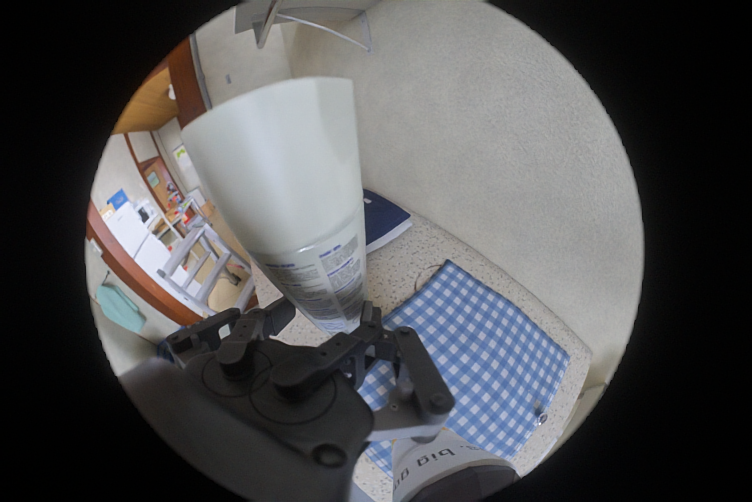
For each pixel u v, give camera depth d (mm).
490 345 206
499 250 286
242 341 60
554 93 66
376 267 351
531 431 80
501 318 230
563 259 165
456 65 145
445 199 349
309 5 85
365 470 108
